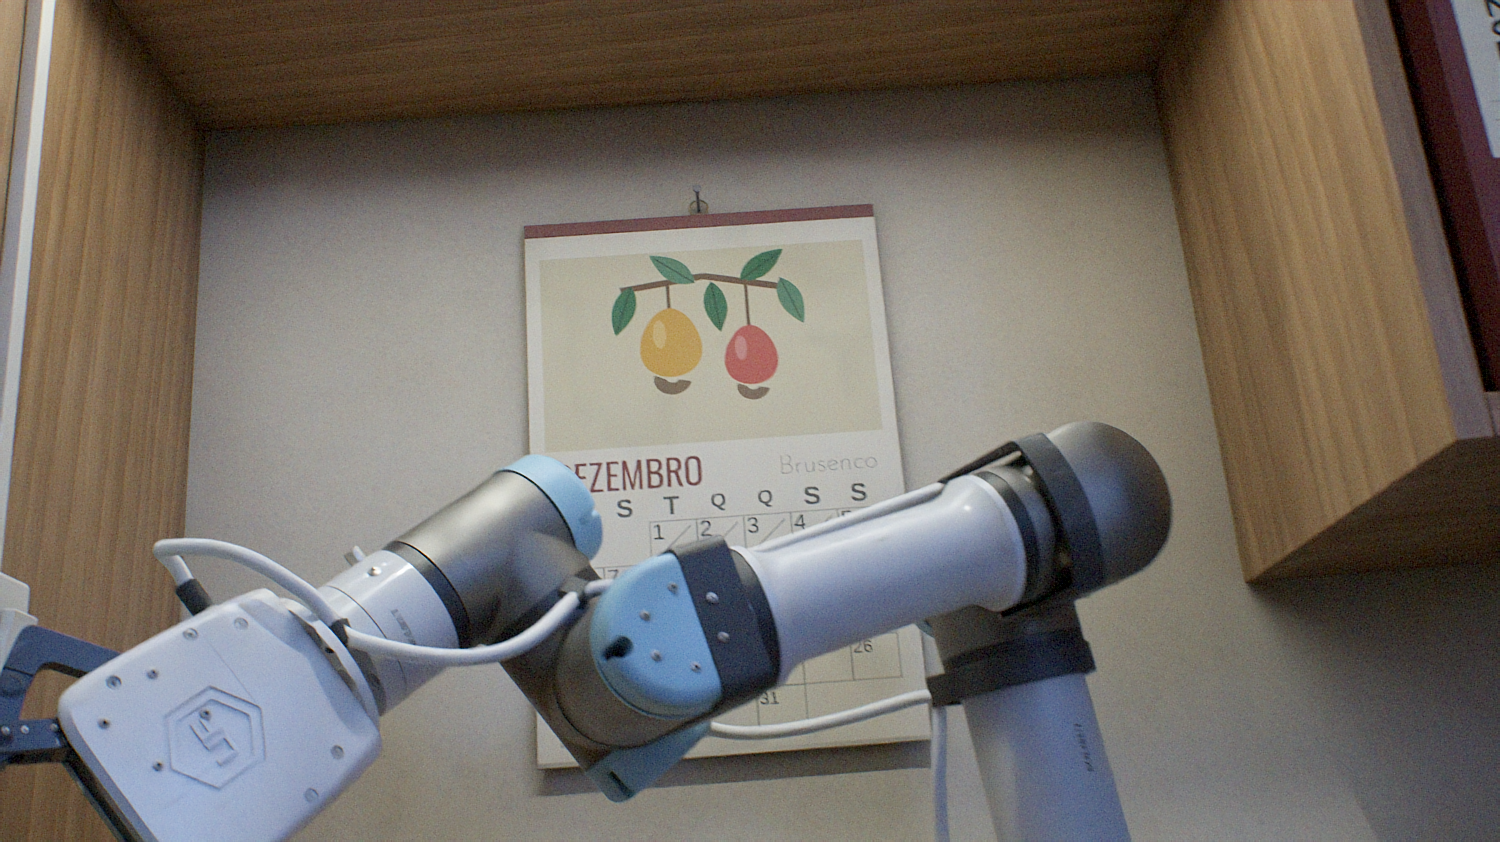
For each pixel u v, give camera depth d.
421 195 1.020
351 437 0.963
